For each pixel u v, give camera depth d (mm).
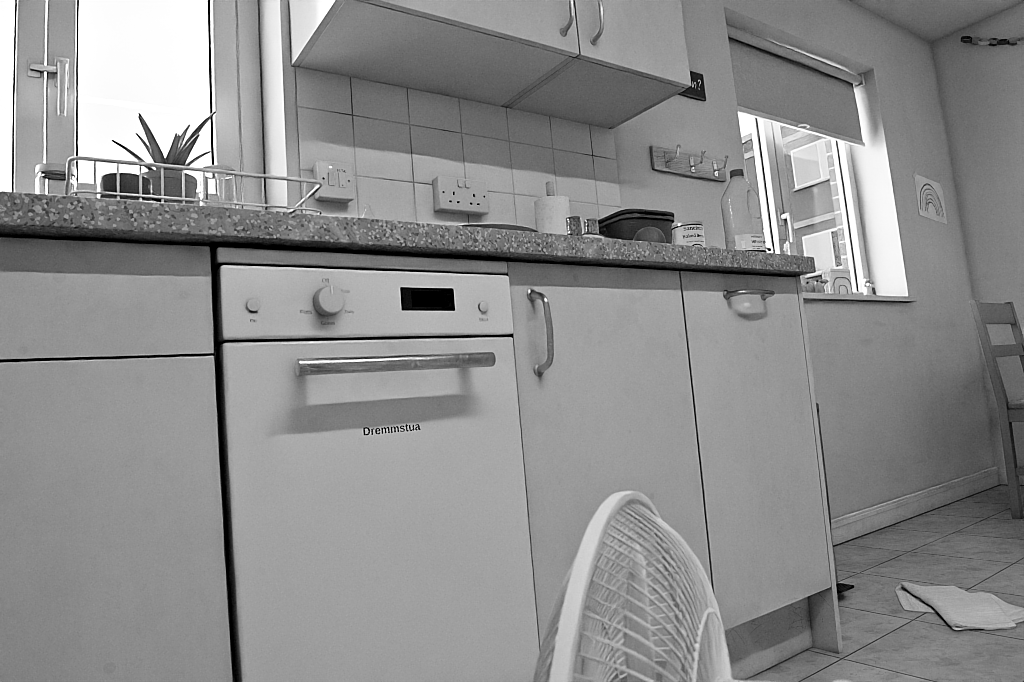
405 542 977
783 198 2936
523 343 1152
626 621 460
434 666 977
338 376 953
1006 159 3354
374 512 957
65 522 765
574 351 1211
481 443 1067
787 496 1496
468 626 1015
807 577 1502
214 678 829
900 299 3011
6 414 746
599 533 393
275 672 857
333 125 1630
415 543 985
